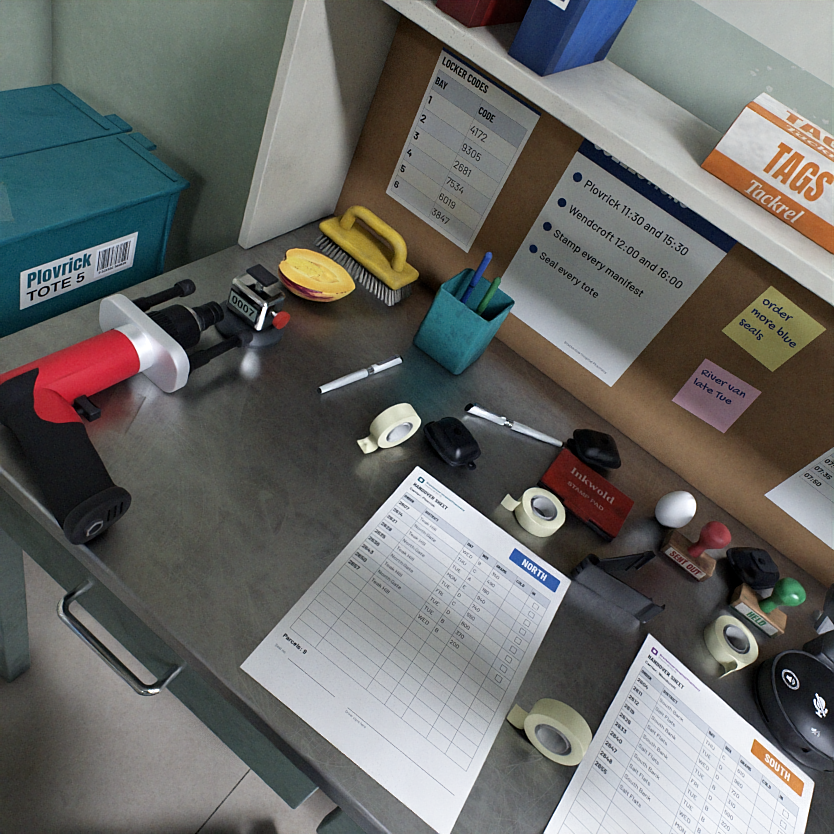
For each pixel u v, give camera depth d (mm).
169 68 1108
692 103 735
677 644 734
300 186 904
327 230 936
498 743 588
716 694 710
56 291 1014
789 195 585
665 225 781
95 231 993
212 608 571
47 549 661
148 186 1038
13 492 588
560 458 839
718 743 669
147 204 1044
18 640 1050
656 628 738
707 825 609
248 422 714
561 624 694
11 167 951
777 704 697
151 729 1170
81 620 1242
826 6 639
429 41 826
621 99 658
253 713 536
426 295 986
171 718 1193
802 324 754
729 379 827
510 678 631
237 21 995
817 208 578
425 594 656
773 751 688
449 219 929
